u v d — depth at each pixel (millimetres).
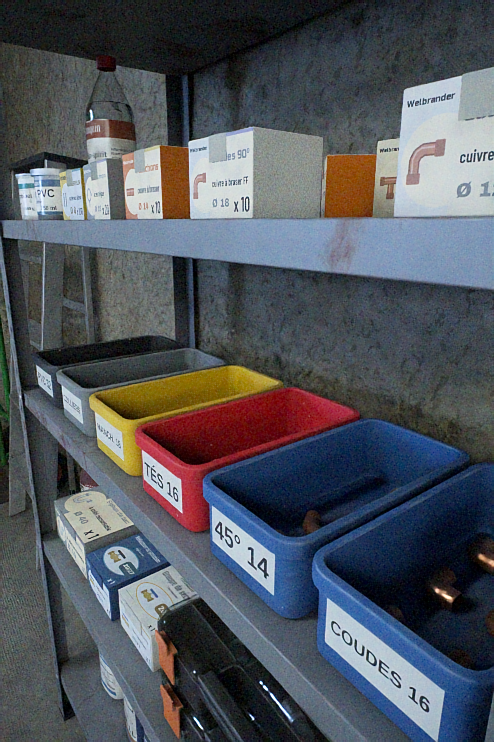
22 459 1929
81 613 879
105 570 863
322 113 760
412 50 632
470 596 429
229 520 445
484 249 202
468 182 240
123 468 645
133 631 786
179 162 460
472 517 511
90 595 901
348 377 819
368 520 423
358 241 252
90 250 1641
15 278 933
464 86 233
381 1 654
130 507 586
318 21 736
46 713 1205
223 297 1059
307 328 878
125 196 525
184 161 463
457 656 349
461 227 208
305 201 407
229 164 388
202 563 476
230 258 343
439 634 390
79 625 1468
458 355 653
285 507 557
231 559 456
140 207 498
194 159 424
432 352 688
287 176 389
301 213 407
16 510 2015
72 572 960
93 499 1056
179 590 816
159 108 1154
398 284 711
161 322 1315
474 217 203
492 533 515
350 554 387
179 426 627
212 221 353
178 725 627
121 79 1280
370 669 329
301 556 382
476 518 517
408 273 232
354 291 777
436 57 612
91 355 1004
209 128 1007
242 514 418
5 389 2009
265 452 542
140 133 1240
